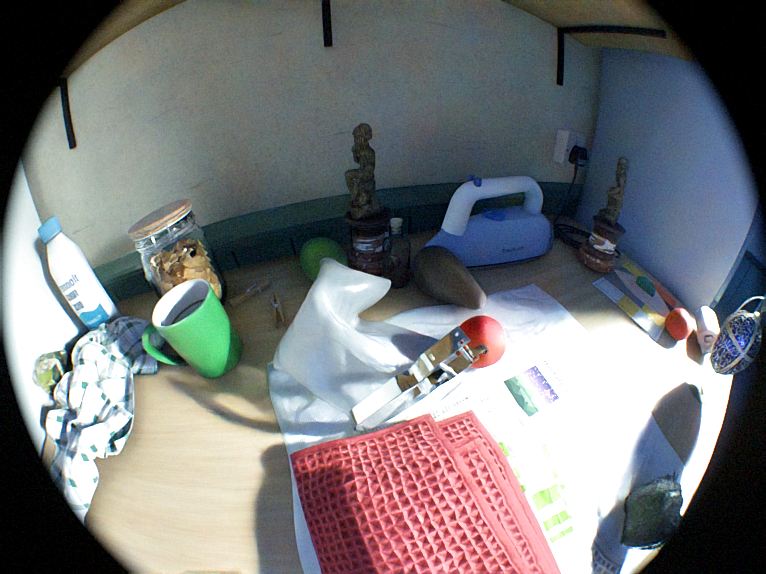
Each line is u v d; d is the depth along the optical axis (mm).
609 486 110
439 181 437
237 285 374
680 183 230
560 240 461
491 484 123
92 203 224
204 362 211
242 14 169
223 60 207
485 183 316
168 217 211
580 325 270
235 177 326
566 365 227
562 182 518
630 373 197
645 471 102
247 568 83
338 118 322
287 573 88
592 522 84
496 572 69
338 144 348
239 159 311
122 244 297
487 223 353
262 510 130
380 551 93
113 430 126
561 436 166
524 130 406
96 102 132
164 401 198
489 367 240
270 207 376
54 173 137
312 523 119
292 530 120
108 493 80
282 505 137
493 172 453
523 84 339
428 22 245
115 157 210
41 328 140
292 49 233
